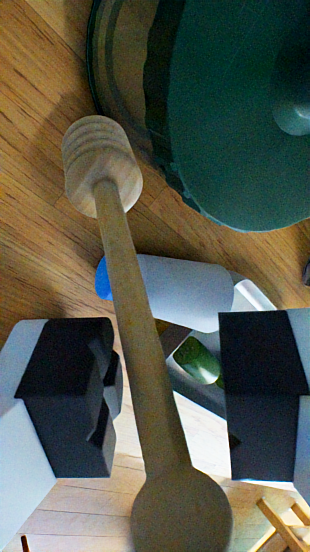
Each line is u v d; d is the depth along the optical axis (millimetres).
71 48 270
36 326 67
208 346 484
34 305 348
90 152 107
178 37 179
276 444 54
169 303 343
